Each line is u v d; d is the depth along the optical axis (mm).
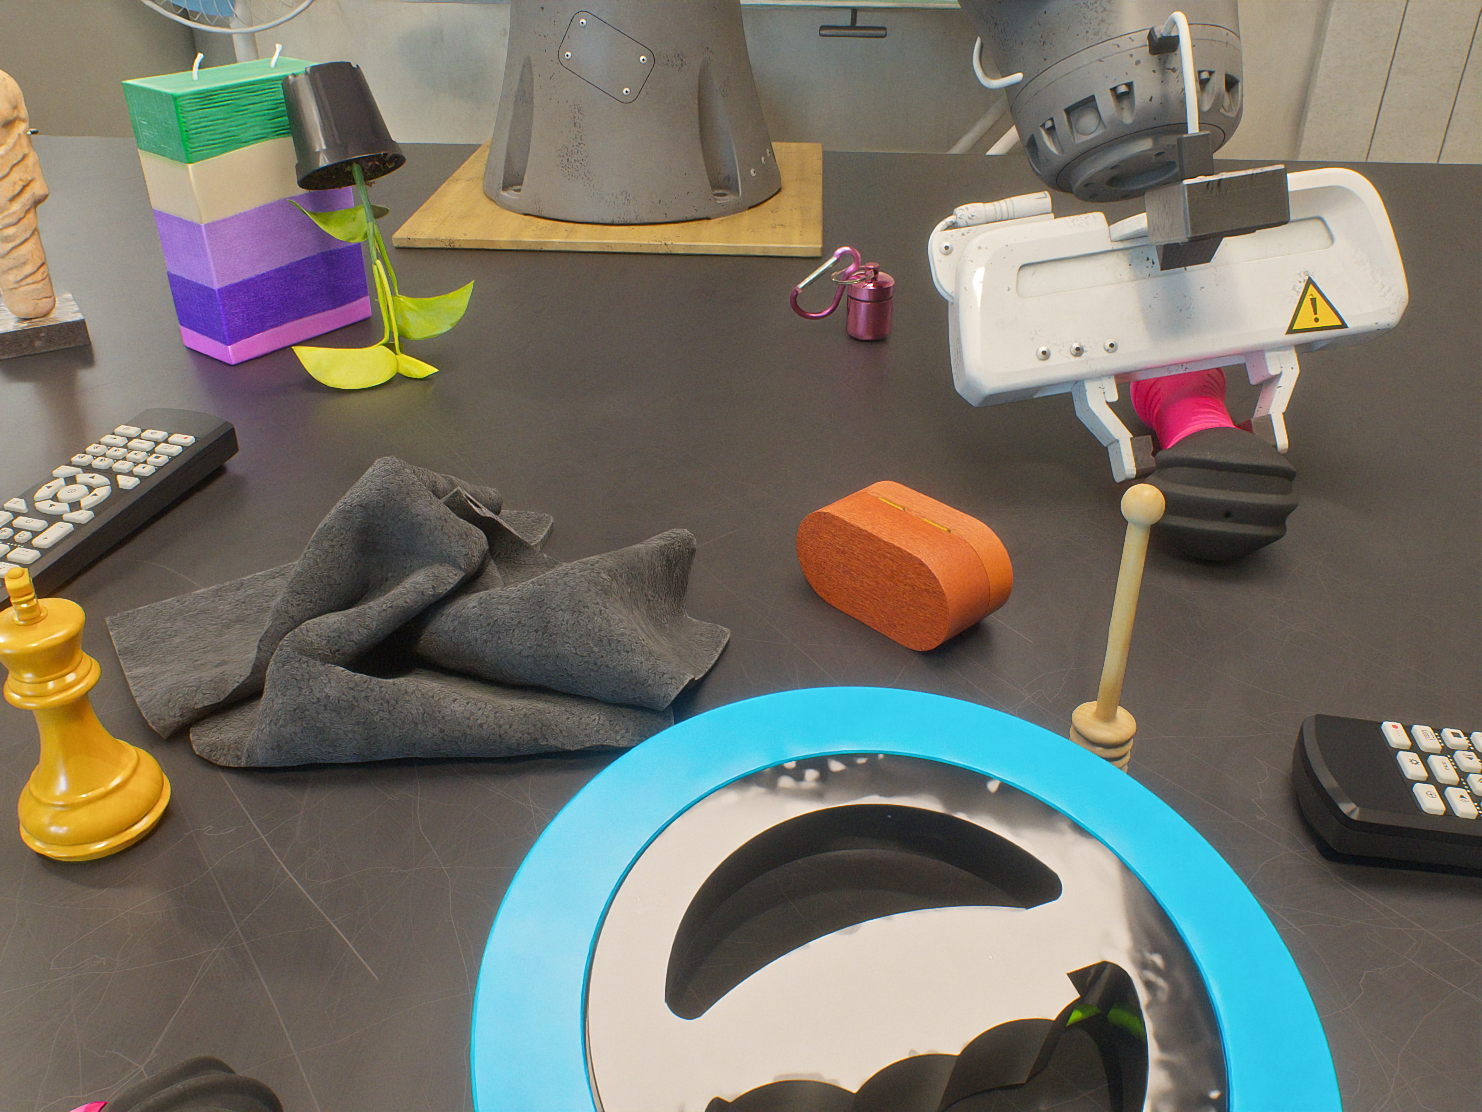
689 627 485
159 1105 260
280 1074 319
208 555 537
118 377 701
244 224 692
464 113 2122
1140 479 604
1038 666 473
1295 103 2004
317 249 735
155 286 831
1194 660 477
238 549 542
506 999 286
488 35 2054
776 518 569
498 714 415
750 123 958
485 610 432
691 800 332
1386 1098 316
